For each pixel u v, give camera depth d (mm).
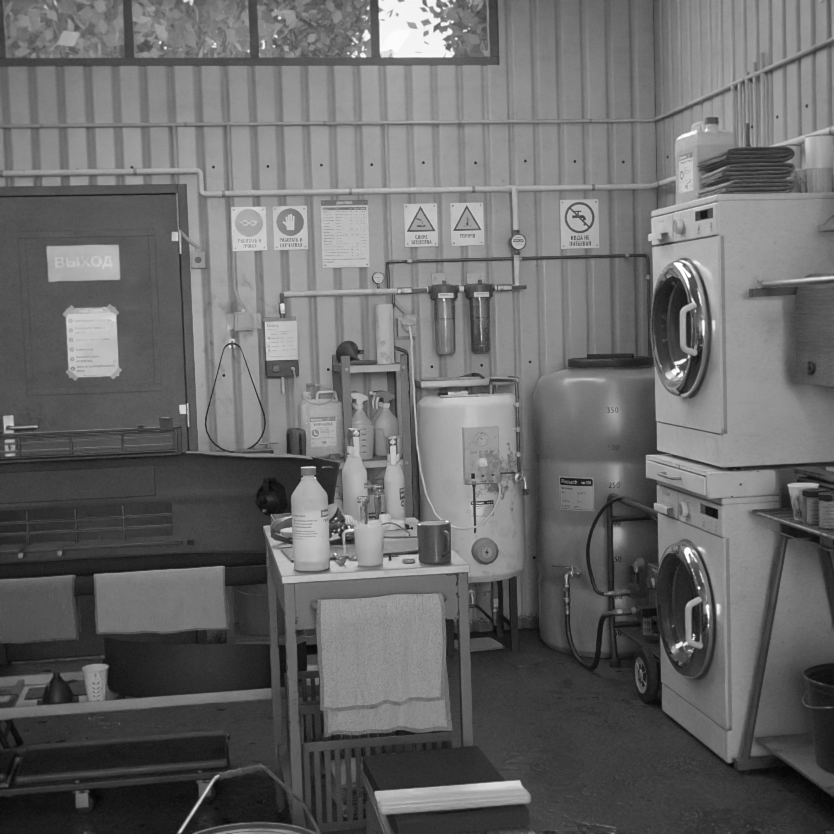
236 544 4412
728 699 4239
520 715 4889
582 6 6117
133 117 5820
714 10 5456
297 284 5979
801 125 4761
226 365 5952
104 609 4022
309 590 3156
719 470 4243
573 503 5645
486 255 6110
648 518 5523
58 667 5810
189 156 5869
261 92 5900
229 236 5929
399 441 6098
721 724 4282
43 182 5778
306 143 5958
